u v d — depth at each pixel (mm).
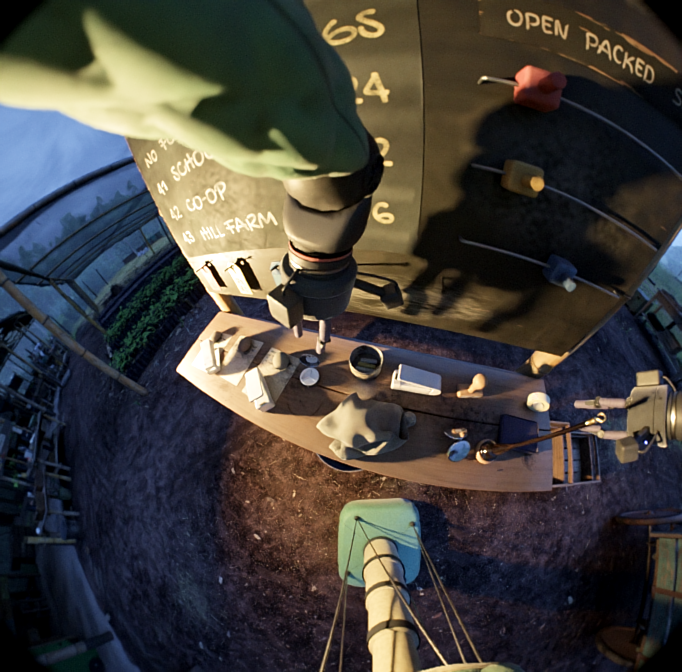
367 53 56
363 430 289
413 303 307
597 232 81
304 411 383
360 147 67
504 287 210
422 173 150
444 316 301
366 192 105
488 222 159
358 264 285
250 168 60
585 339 192
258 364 481
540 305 196
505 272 193
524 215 129
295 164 61
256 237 299
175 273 3174
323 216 128
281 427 364
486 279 216
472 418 317
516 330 252
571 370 1015
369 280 303
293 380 434
